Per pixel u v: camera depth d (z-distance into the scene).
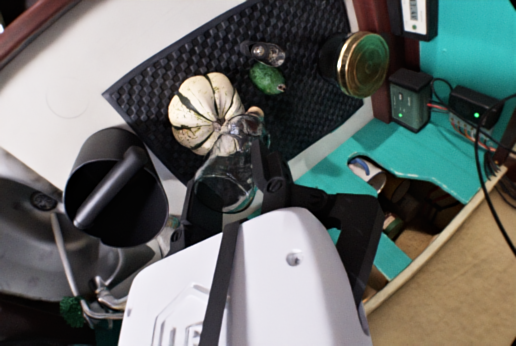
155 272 0.104
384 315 0.325
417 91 0.380
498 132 0.322
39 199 0.446
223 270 0.078
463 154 0.384
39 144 0.273
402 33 0.350
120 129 0.312
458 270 0.305
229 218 0.509
